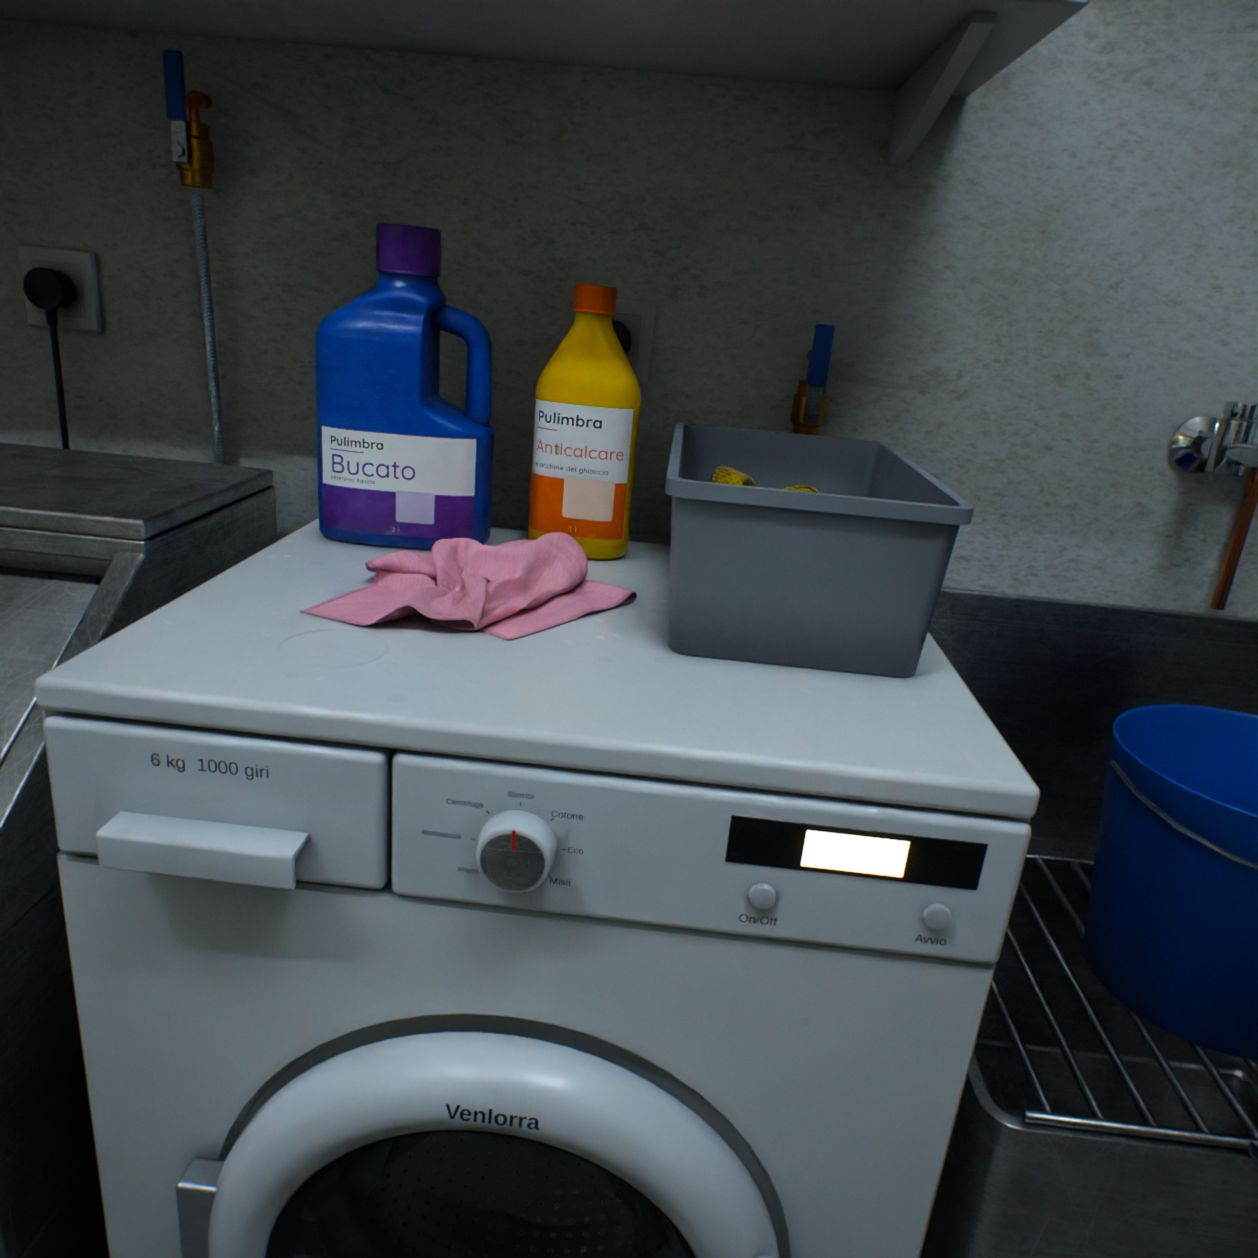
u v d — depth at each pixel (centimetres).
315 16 82.7
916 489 77.3
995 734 61.2
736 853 56.8
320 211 98.6
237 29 89.9
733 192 95.2
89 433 108.2
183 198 99.2
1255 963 77.0
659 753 55.4
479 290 100.0
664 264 97.8
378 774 57.0
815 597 67.2
